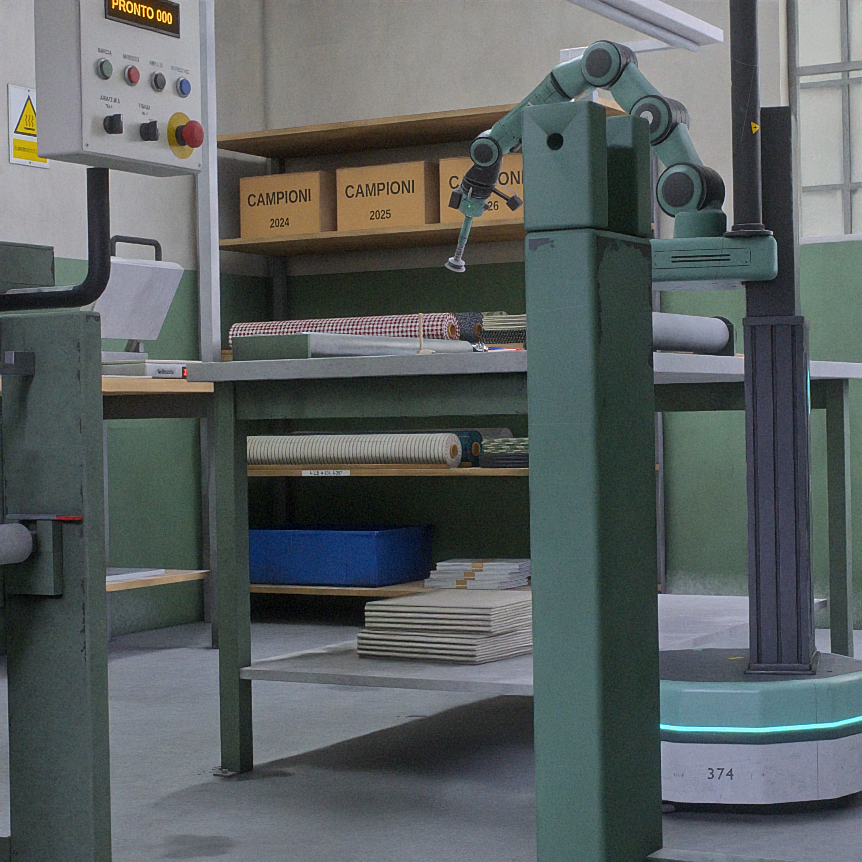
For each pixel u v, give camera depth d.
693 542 6.749
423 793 3.794
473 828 3.462
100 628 2.470
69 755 2.468
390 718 4.752
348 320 6.887
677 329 4.098
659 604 5.229
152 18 2.740
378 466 6.748
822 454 6.521
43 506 2.484
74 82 2.604
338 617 7.210
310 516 7.518
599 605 0.983
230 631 4.048
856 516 6.466
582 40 6.932
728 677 3.535
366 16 7.368
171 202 7.054
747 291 3.592
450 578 6.754
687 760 3.473
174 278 6.352
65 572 2.468
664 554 6.790
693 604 5.211
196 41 2.832
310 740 4.449
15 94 6.315
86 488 2.452
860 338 6.452
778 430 3.566
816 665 3.623
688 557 6.759
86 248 6.627
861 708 3.552
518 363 3.669
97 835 2.459
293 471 6.906
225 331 7.338
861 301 6.449
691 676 3.558
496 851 3.275
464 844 3.333
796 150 3.753
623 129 1.034
